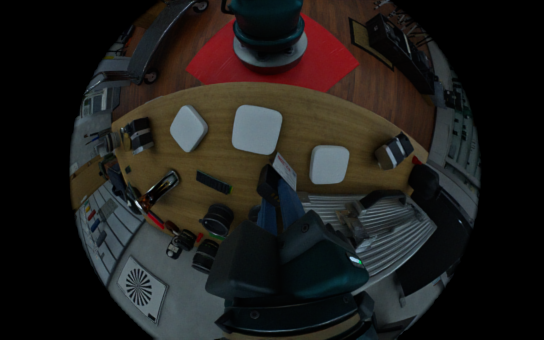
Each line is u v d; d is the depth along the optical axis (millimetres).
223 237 279
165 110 132
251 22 56
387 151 127
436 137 588
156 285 122
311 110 145
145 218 319
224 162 182
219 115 147
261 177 152
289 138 164
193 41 443
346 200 186
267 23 59
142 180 206
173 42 366
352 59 157
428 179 119
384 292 151
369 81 642
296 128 157
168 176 193
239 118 139
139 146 117
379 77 592
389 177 195
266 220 113
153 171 191
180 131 142
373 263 74
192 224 272
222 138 164
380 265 69
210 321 107
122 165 181
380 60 481
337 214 151
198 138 149
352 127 152
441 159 522
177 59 512
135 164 181
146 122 126
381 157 149
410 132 799
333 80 194
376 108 758
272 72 182
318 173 175
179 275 219
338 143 165
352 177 194
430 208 145
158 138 155
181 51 472
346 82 689
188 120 135
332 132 158
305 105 142
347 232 123
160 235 328
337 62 169
